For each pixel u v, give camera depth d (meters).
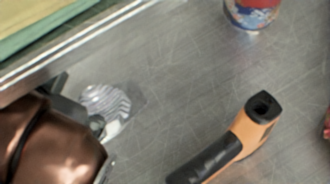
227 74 1.136
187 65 1.134
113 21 0.601
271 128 1.066
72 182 0.628
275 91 1.135
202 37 1.150
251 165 1.097
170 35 1.146
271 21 1.154
